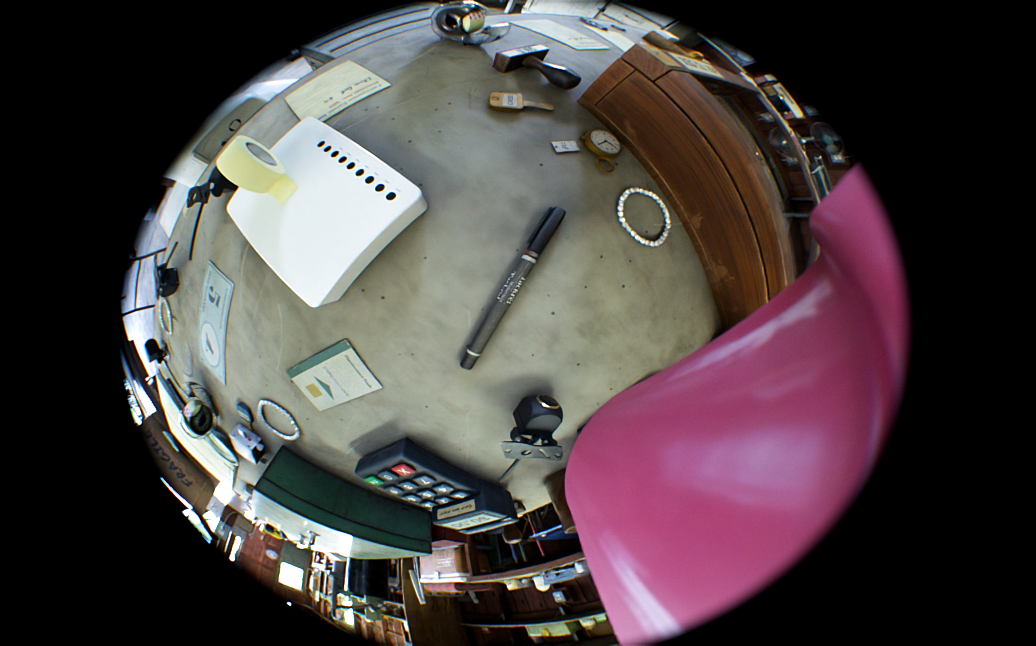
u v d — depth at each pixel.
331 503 0.139
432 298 0.153
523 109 0.112
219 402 0.115
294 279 0.099
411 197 0.103
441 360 0.169
